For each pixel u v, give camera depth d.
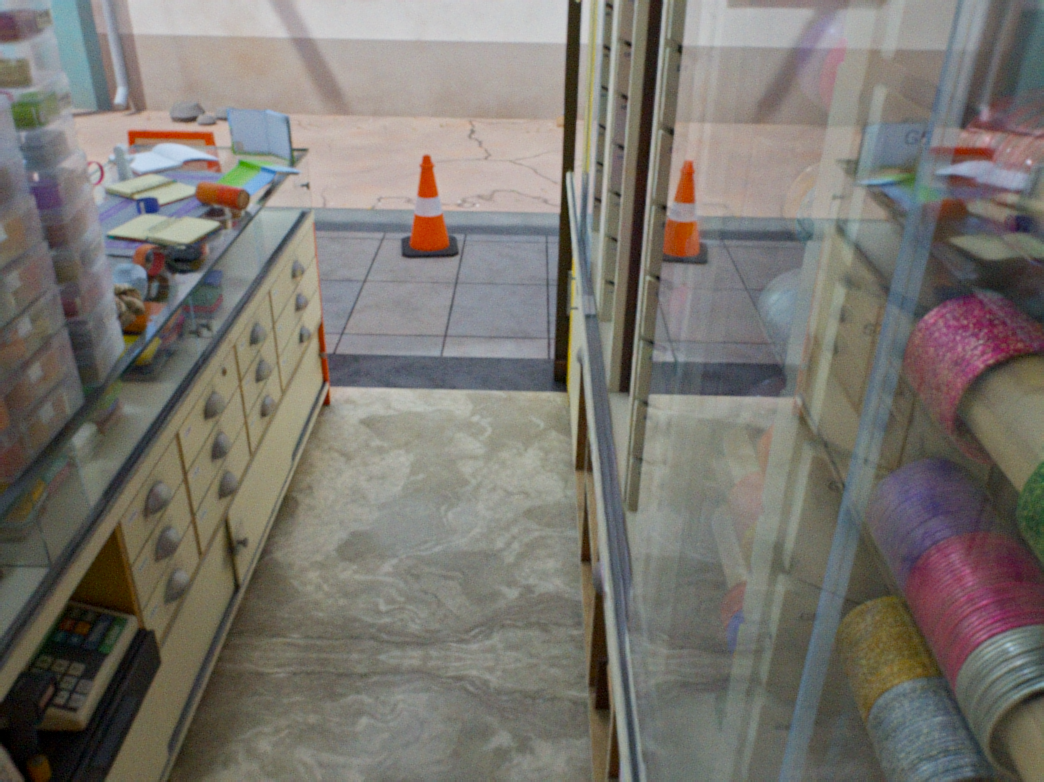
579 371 2.820
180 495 1.998
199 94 7.565
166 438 1.913
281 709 2.227
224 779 2.054
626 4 1.732
